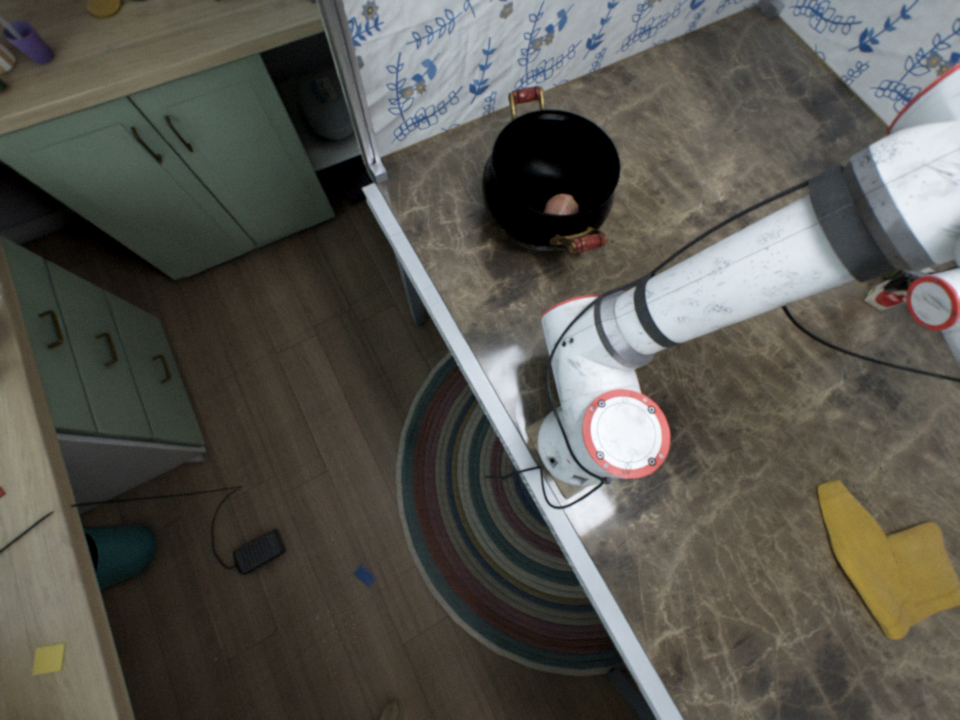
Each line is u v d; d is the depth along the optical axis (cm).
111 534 130.8
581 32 87.2
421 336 174.4
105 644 76.9
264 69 112.8
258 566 144.8
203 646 139.3
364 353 171.1
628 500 71.7
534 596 148.2
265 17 106.7
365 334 173.5
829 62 103.3
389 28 66.6
